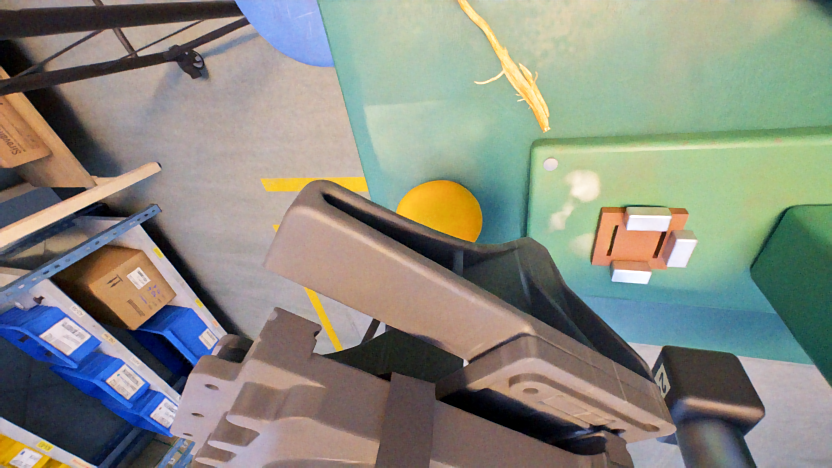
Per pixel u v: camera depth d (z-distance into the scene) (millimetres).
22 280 1232
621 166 211
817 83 177
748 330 284
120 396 1591
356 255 57
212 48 1061
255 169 1334
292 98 1093
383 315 69
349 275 61
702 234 224
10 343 1526
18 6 1165
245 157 1309
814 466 1516
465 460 59
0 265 1483
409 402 56
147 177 1553
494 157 251
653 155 202
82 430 1798
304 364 53
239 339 78
